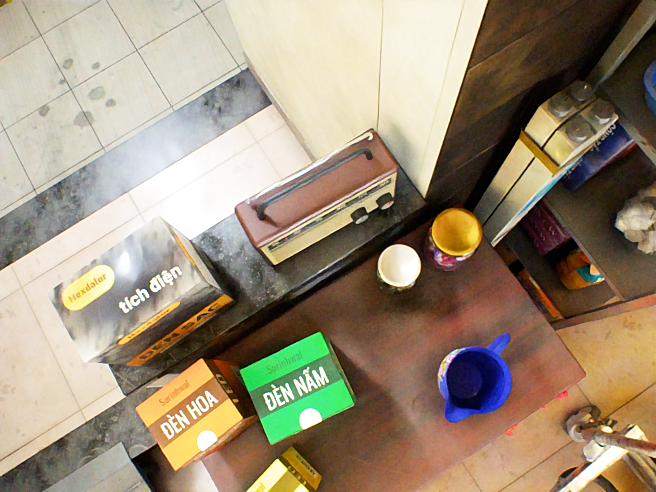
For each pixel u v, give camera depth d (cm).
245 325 89.9
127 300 64.7
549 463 166.6
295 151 174.9
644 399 168.9
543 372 87.2
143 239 66.4
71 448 158.0
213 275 77.3
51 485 155.9
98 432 158.5
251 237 71.9
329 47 84.6
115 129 203.7
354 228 84.6
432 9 48.5
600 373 171.7
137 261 65.8
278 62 130.7
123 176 177.0
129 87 207.5
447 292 91.3
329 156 72.2
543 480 165.6
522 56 54.1
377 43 65.4
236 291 83.6
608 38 65.8
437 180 78.9
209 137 178.1
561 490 139.6
